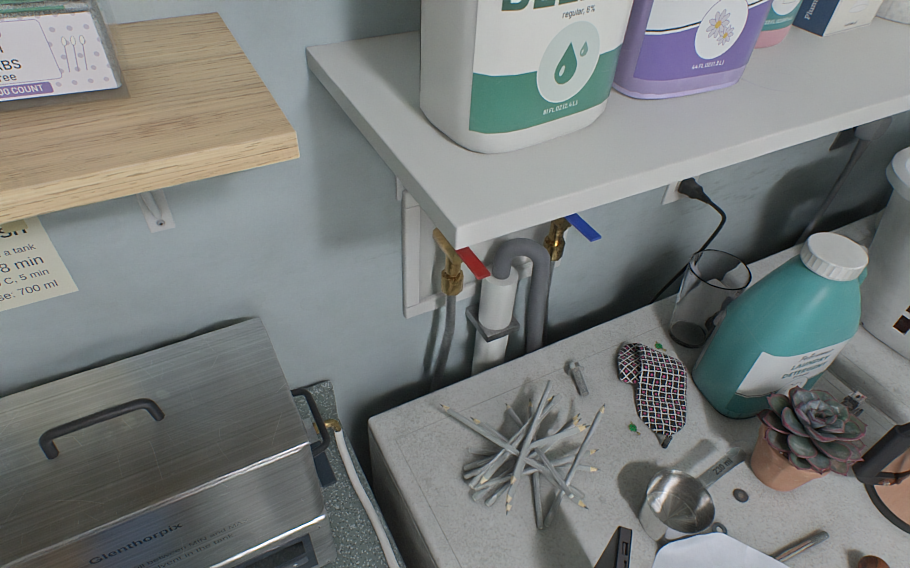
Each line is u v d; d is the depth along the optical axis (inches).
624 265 42.48
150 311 25.56
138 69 15.80
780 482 29.08
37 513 18.91
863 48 23.64
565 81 15.73
